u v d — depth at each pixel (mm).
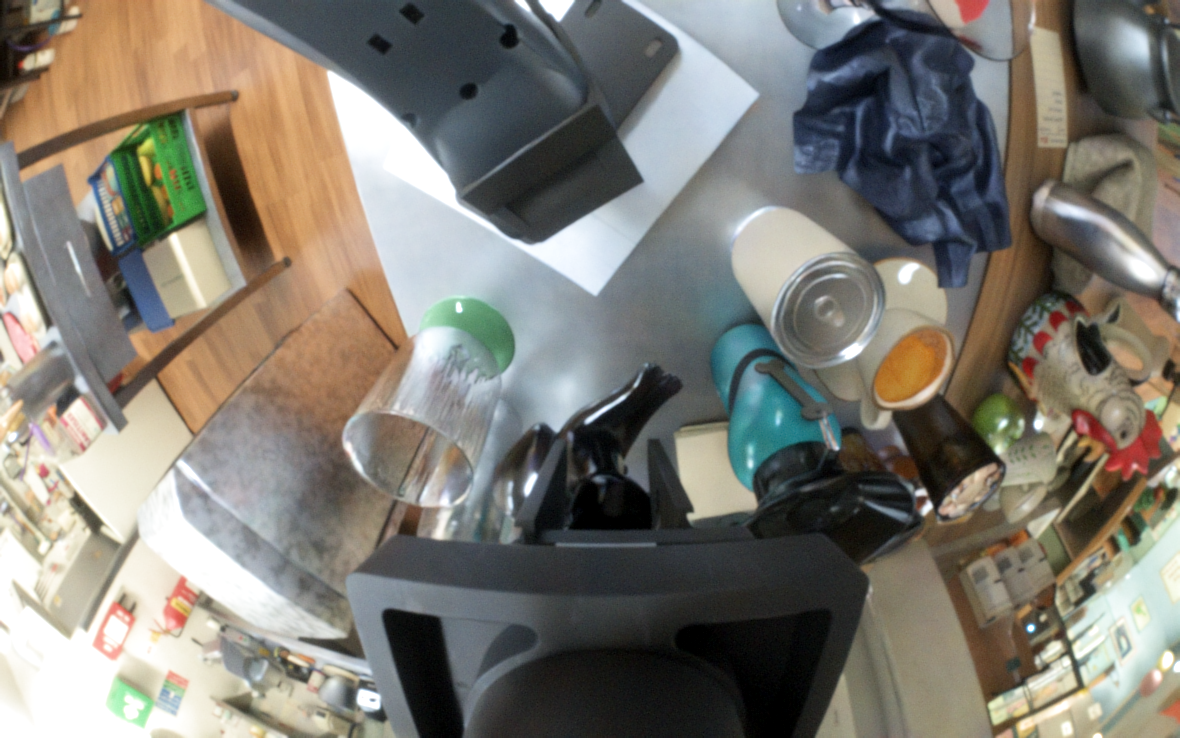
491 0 86
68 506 1328
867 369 302
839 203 285
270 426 894
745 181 286
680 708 51
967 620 599
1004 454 409
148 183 822
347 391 1183
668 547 80
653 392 180
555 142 131
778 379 254
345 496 1033
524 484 183
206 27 743
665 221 312
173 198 784
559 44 117
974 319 326
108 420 568
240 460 782
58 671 540
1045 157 207
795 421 244
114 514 1279
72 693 544
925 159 213
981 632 542
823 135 247
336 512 984
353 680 1568
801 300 228
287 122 1002
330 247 1267
